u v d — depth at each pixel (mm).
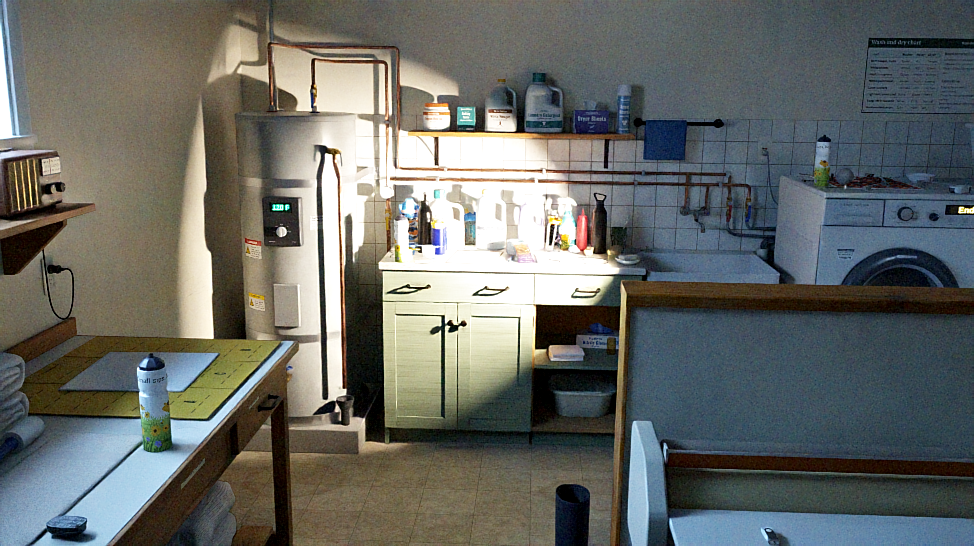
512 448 4284
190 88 3865
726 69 4401
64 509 1724
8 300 2556
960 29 4305
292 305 4093
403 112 4528
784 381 2082
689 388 2098
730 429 2115
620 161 4526
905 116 4406
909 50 4336
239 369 2553
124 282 3280
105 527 1673
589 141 4512
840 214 3730
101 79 3073
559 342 4565
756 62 4387
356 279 4324
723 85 4419
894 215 3719
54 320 2805
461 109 4399
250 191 4055
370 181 4614
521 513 3644
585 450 4270
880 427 2094
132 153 3322
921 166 4455
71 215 2467
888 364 2061
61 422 2174
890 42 4332
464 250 4383
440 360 4202
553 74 4450
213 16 4119
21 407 2126
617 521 2176
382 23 4439
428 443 4331
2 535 1617
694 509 1780
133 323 3362
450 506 3697
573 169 4547
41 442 2055
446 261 4116
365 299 4752
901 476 1834
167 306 3672
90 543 1615
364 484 3888
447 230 4419
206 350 2724
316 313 4142
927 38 4319
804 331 2054
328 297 4158
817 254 3798
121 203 3243
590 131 4376
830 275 3792
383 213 4647
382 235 4672
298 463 4091
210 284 4157
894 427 2093
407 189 4613
